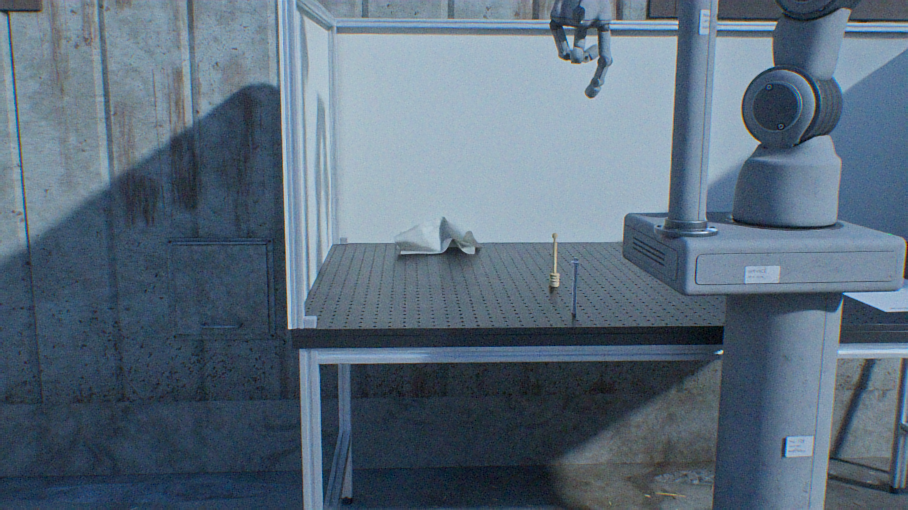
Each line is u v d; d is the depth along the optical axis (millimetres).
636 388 2583
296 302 1457
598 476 2537
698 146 1214
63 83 2314
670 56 2215
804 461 1327
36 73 2305
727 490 1388
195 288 2429
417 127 2216
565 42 1654
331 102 2173
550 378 2559
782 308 1285
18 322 2424
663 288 1773
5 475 2508
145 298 2435
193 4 2298
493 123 2224
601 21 1612
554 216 2277
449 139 2225
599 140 2246
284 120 1396
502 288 1764
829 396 1329
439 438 2575
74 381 2467
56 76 2310
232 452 2540
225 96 2347
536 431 2591
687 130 1212
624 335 1493
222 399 2505
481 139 2230
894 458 2433
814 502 1351
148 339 2458
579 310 1594
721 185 2284
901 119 2276
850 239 1220
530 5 2361
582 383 2568
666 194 2281
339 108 2197
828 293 1283
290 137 1402
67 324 2435
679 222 1235
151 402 2496
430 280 1833
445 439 2576
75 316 2433
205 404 2508
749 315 1317
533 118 2226
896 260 1227
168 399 2494
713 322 1518
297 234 1431
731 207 2297
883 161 2295
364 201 2244
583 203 2274
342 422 2310
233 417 2521
